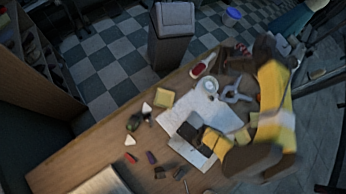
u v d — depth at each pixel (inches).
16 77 20.23
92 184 16.33
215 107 26.21
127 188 17.03
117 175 17.45
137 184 19.88
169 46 49.40
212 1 83.48
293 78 46.72
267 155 5.98
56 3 41.81
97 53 65.51
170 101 25.05
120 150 21.30
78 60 62.76
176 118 24.42
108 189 16.49
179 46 51.07
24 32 34.04
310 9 41.76
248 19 96.57
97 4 73.76
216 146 13.71
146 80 64.44
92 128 21.65
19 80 21.29
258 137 7.90
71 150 19.85
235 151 8.99
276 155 5.91
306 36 67.95
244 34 87.92
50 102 34.64
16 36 20.78
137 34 72.74
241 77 29.72
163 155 22.06
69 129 49.97
